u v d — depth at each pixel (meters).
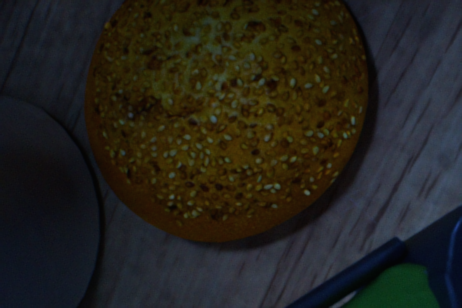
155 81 0.283
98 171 0.330
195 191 0.288
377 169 0.306
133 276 0.329
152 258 0.327
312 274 0.313
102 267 0.332
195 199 0.289
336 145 0.290
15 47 0.336
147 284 0.328
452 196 0.301
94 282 0.333
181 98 0.281
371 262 0.098
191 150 0.283
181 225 0.298
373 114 0.306
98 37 0.327
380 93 0.305
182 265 0.324
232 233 0.299
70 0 0.329
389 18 0.303
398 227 0.306
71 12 0.330
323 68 0.282
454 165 0.301
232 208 0.291
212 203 0.289
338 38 0.286
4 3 0.336
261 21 0.279
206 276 0.322
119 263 0.330
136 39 0.286
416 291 0.093
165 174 0.287
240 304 0.320
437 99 0.301
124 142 0.289
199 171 0.284
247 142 0.281
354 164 0.308
